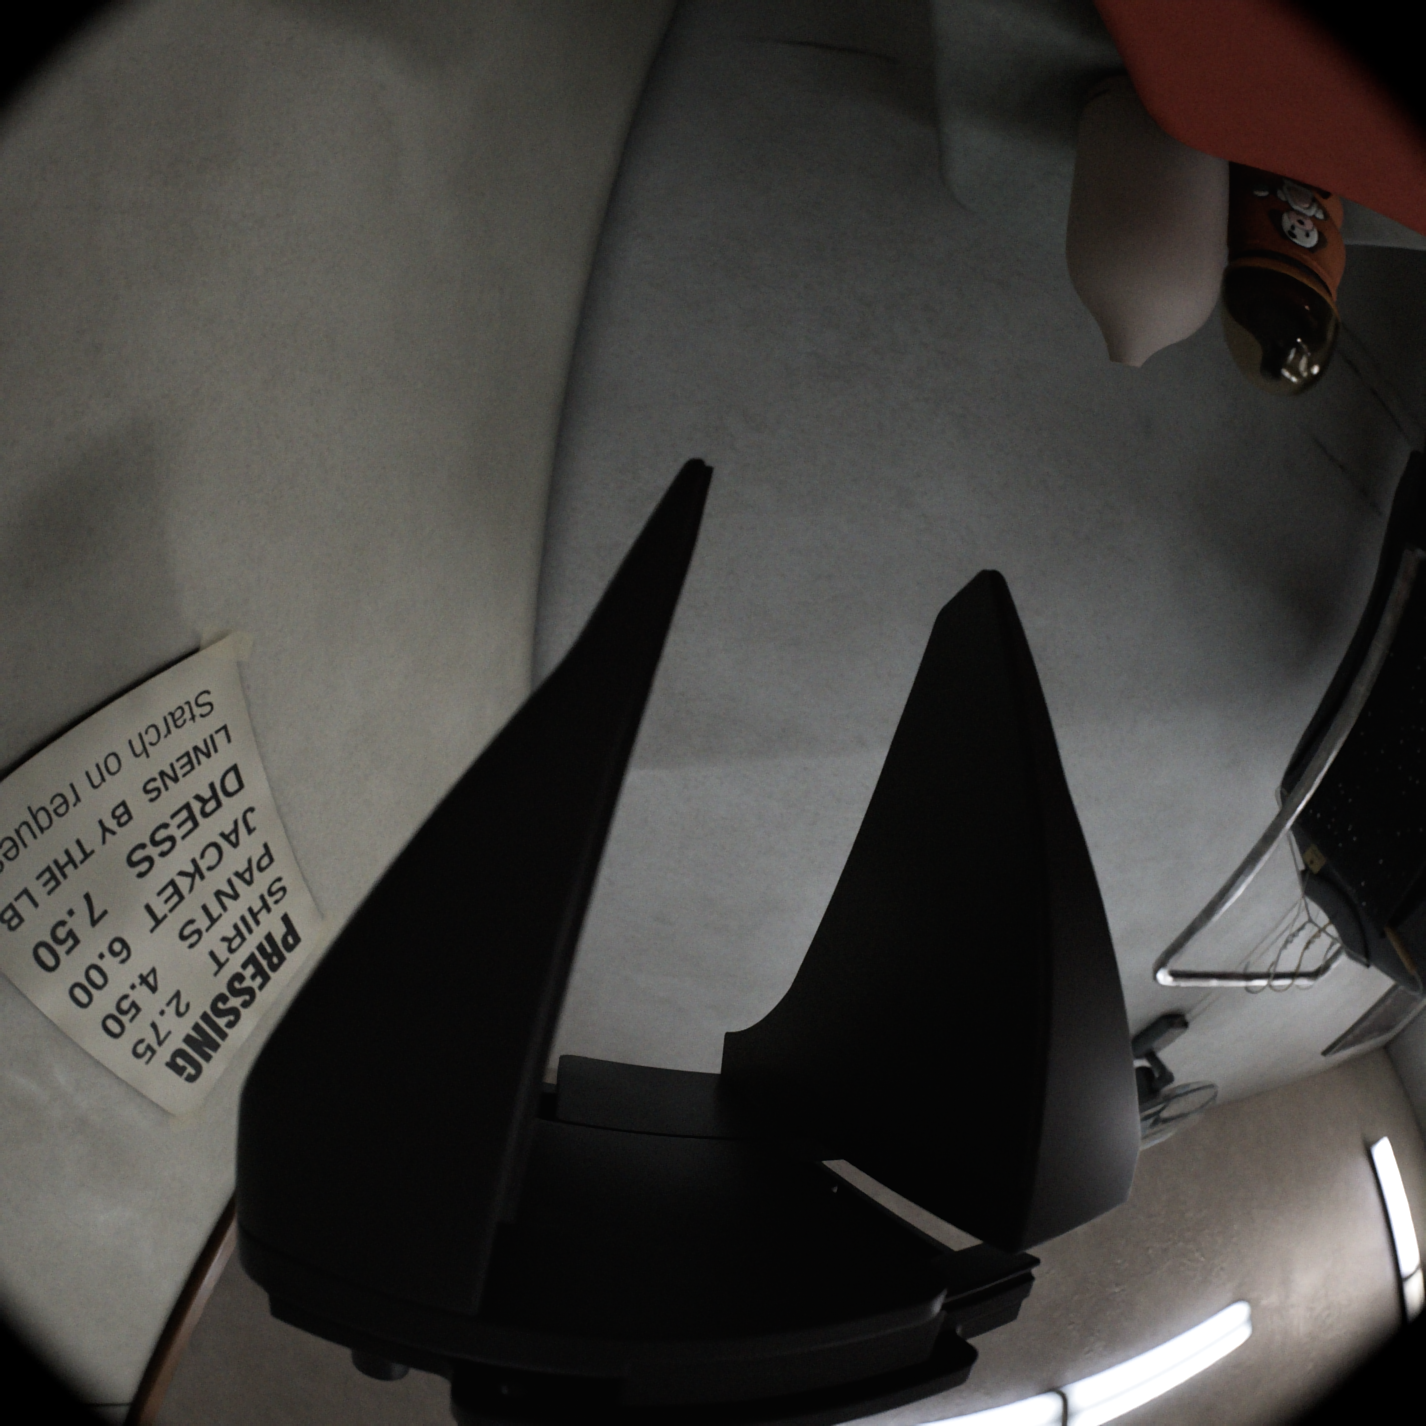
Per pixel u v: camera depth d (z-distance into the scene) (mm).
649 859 860
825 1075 67
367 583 333
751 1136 68
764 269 437
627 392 528
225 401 160
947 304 419
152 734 171
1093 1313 621
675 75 308
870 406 494
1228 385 354
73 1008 103
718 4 232
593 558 632
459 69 141
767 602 623
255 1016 257
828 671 650
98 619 128
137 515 136
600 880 909
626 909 936
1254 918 719
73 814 122
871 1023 60
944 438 493
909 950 58
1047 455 473
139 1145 117
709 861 838
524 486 528
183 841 198
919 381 469
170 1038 171
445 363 320
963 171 232
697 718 715
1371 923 225
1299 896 669
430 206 214
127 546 135
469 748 585
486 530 483
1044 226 259
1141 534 483
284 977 295
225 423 167
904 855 64
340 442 255
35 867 96
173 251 85
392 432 299
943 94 150
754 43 269
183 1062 177
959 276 399
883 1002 59
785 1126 75
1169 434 415
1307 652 466
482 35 127
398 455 316
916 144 321
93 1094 99
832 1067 66
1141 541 487
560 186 322
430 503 377
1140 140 82
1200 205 85
